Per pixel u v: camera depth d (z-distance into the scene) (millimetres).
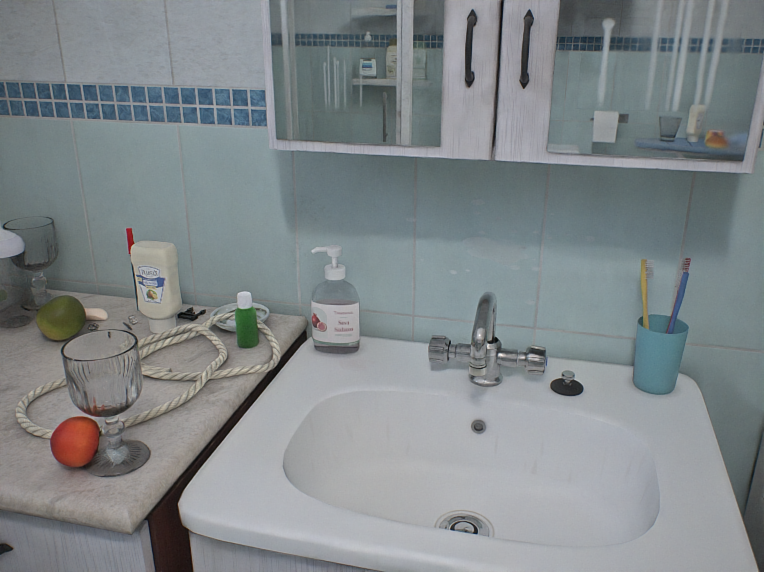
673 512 796
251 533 772
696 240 1033
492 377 1058
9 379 1014
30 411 934
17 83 1214
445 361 1069
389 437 1074
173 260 1116
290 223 1182
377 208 1135
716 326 1070
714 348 1083
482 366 926
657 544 748
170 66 1135
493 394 1037
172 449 855
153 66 1142
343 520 782
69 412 932
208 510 797
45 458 837
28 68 1199
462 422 1046
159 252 1100
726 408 1112
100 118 1199
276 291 1235
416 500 1020
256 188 1175
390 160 1102
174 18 1105
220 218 1211
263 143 1143
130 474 809
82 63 1171
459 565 721
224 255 1235
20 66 1201
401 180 1109
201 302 1282
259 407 1002
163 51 1129
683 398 1027
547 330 1139
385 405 1061
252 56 1097
